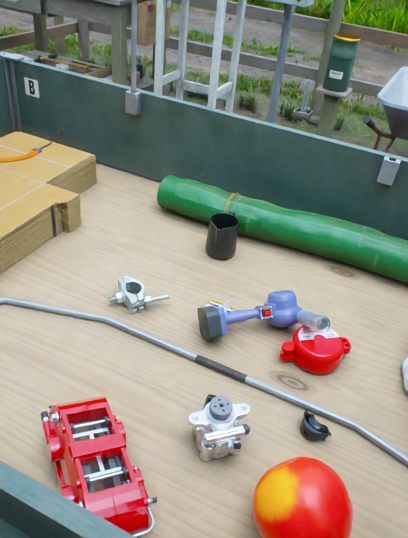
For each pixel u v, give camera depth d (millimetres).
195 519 837
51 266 1346
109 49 5177
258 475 913
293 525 719
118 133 1761
